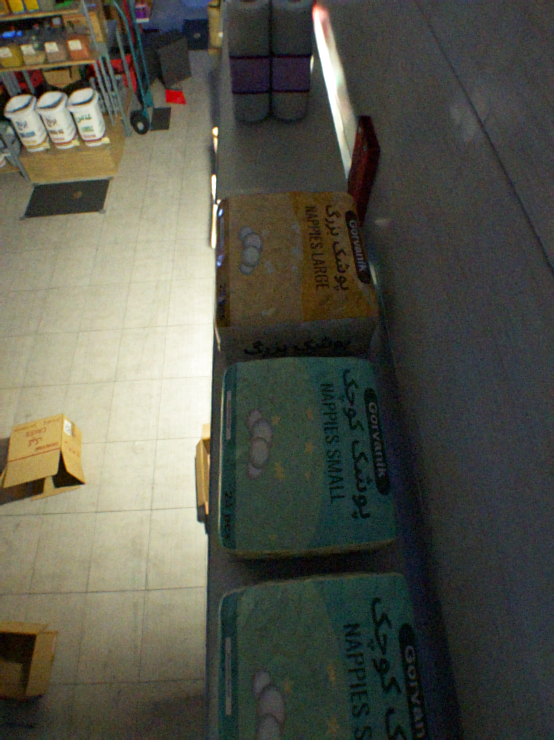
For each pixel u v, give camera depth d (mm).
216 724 440
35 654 1783
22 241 3259
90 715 1854
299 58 769
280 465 471
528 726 300
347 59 833
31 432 2212
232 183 780
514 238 311
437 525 477
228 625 400
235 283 581
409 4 490
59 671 1931
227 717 365
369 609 405
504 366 333
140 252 3214
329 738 353
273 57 769
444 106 417
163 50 4031
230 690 373
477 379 378
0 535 2213
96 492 2348
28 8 2810
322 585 416
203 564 2190
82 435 2505
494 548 353
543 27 259
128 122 4043
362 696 370
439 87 425
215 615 492
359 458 478
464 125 378
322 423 496
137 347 2808
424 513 520
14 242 3254
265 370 528
